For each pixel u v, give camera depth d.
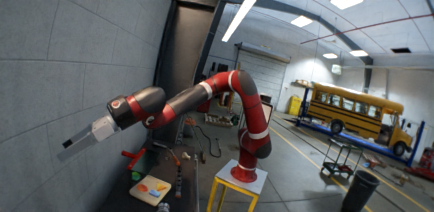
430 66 4.449
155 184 0.792
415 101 5.666
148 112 0.435
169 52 1.537
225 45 12.105
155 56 1.393
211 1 1.485
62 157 0.254
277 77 12.851
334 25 8.631
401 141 4.991
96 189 0.634
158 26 1.244
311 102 8.692
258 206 2.000
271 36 12.361
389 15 4.615
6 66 0.147
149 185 0.766
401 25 4.524
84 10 0.383
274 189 2.478
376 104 5.917
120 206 0.564
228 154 3.583
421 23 3.287
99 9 0.463
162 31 1.395
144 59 1.138
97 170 0.655
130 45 0.845
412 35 4.405
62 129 0.397
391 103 5.320
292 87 13.255
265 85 12.852
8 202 0.120
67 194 0.399
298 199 2.233
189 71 1.599
